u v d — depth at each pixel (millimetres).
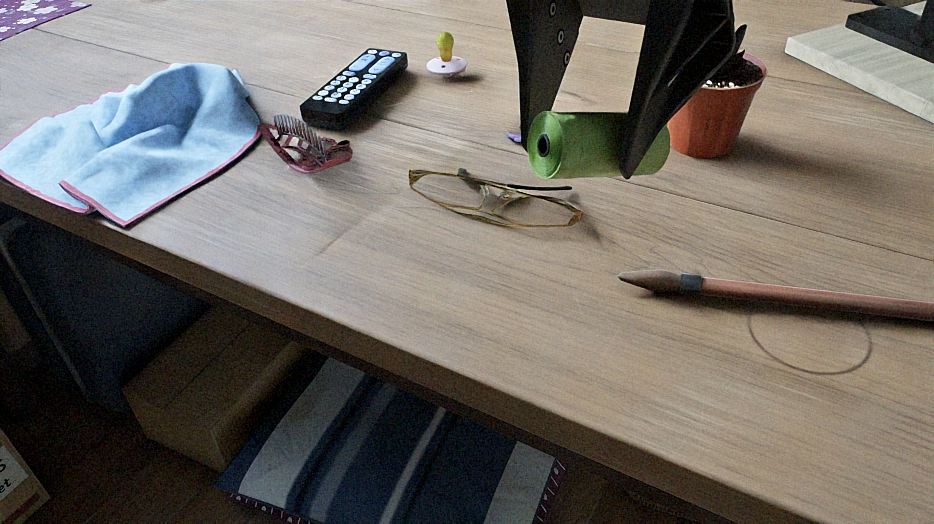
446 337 473
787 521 373
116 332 1236
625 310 485
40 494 1209
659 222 558
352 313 495
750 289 476
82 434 1333
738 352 451
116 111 701
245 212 595
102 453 1297
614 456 417
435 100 735
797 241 533
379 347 481
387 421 1164
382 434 1145
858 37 764
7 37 924
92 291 1170
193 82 708
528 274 518
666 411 418
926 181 584
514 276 517
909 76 690
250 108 697
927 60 713
